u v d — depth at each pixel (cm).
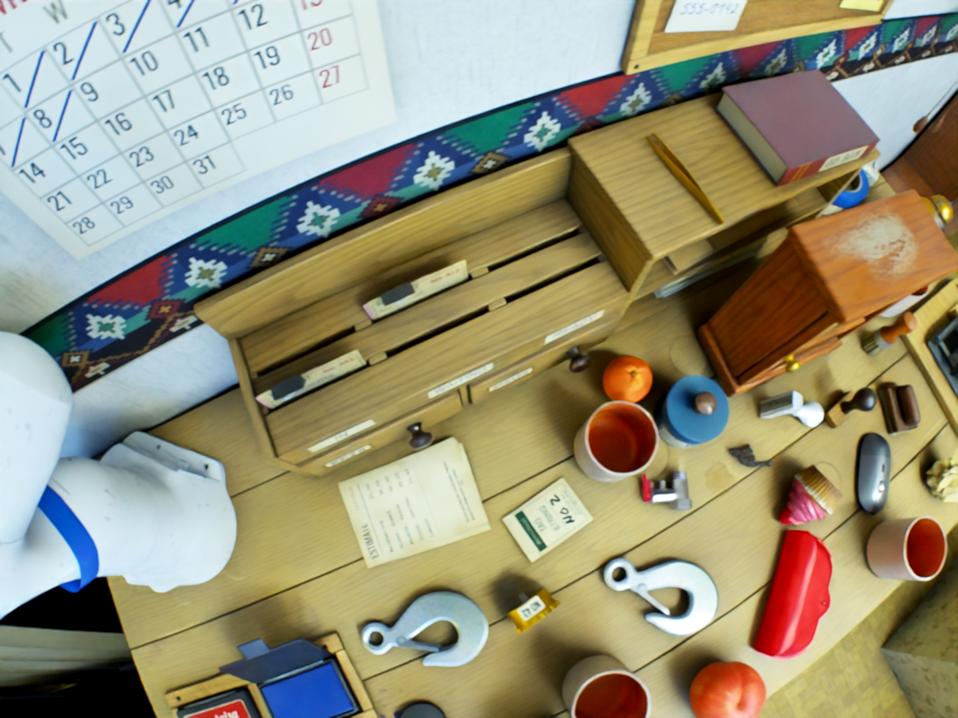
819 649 49.5
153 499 42.3
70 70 20.2
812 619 48.7
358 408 47.4
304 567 53.8
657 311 64.9
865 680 107.0
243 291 43.6
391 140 39.6
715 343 60.3
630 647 50.8
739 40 44.1
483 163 47.9
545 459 58.7
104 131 24.6
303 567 53.8
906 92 79.2
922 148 109.4
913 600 114.5
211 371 56.5
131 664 91.7
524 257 53.3
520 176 48.8
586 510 55.9
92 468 36.3
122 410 53.1
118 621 112.5
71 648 61.6
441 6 30.2
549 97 43.4
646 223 44.8
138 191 29.8
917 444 58.6
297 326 50.3
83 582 32.5
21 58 17.8
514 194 51.2
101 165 26.4
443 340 49.9
